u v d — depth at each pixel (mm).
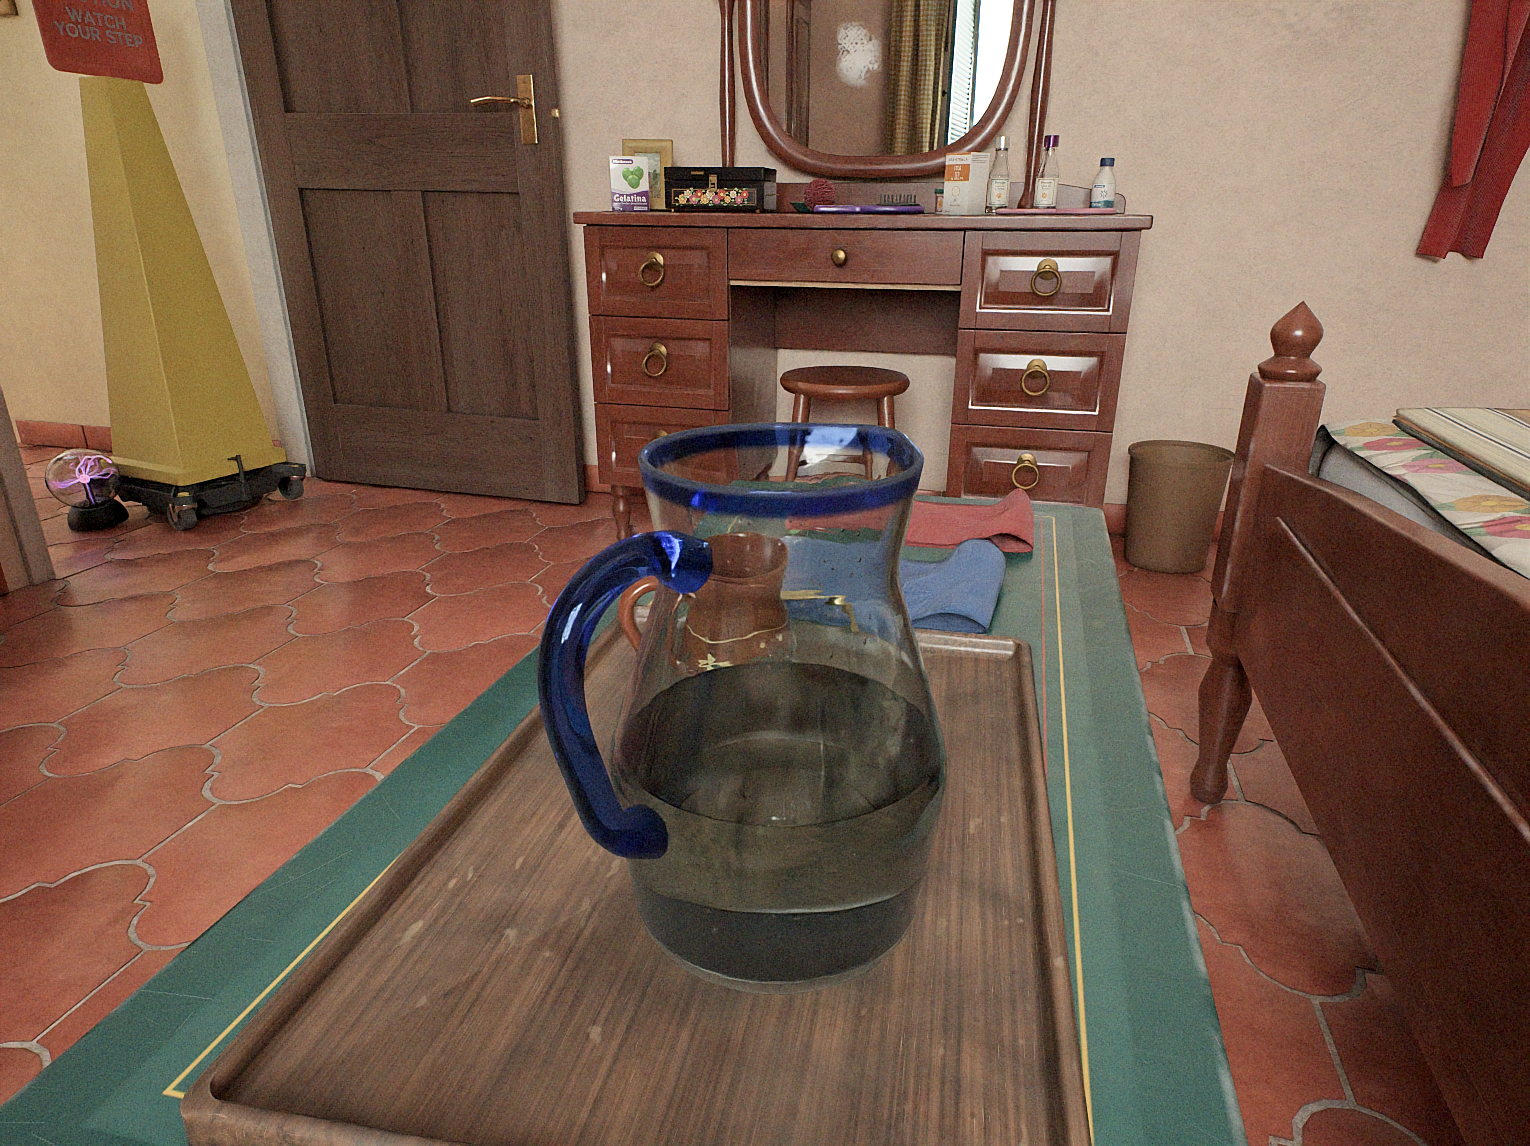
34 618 1968
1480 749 616
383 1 2396
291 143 2593
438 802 541
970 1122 347
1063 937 417
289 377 2884
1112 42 2171
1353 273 2206
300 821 1329
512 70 2361
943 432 2552
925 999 399
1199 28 2125
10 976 1074
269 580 2170
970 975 412
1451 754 635
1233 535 1232
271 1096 357
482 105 2426
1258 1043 993
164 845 1282
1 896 1194
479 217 2527
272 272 2780
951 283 1986
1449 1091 623
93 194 2376
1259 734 1566
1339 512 910
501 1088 359
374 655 1814
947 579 824
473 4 2350
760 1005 396
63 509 2648
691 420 2229
